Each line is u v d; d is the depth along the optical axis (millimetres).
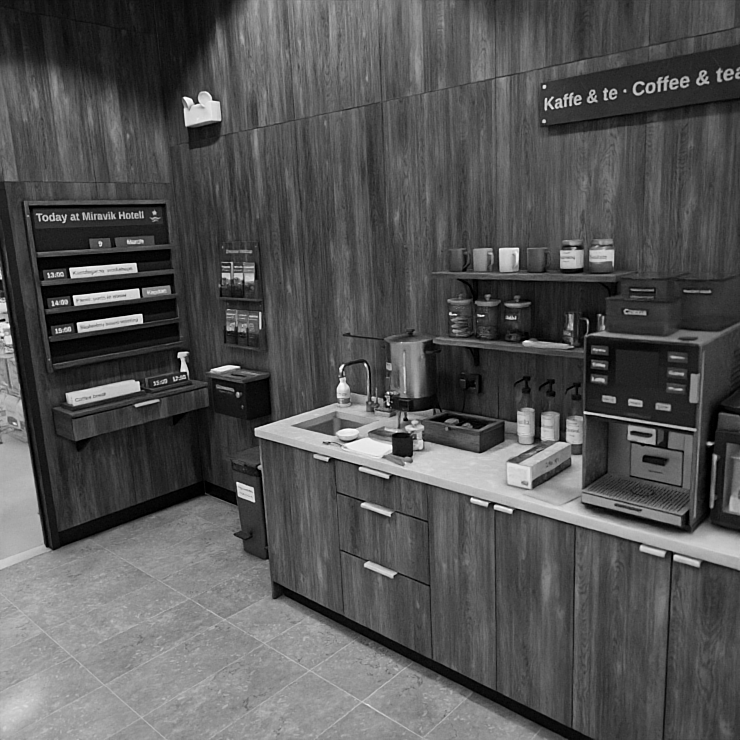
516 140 2716
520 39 2627
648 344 1944
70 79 3868
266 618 3256
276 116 3633
